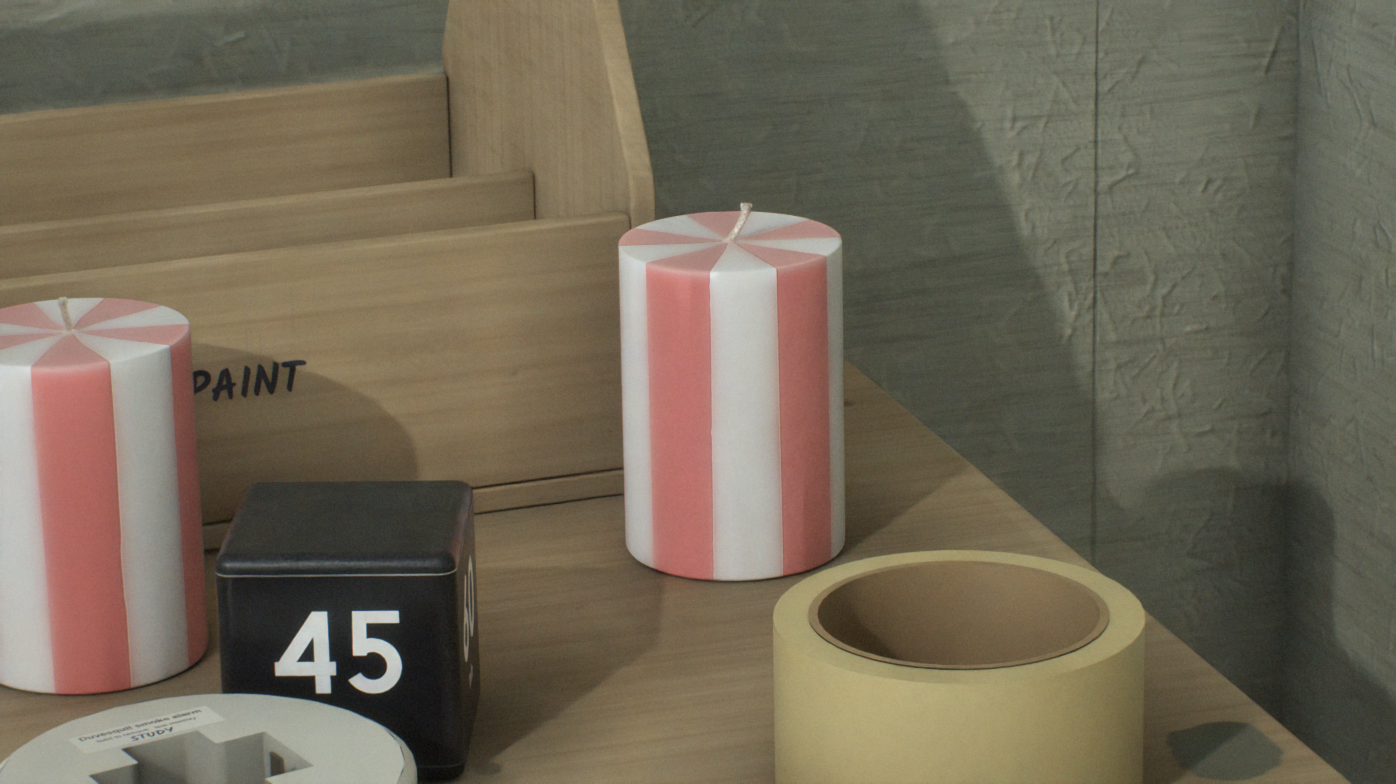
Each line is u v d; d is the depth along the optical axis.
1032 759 1.065
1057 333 1.708
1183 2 1.683
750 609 1.249
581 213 1.376
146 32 1.555
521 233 1.313
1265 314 1.736
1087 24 1.673
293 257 1.290
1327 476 1.723
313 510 1.144
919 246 1.678
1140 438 1.734
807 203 1.657
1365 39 1.644
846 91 1.649
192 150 1.489
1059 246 1.697
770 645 1.220
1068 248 1.699
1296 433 1.748
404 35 1.586
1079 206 1.695
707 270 1.243
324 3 1.573
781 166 1.649
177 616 1.201
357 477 1.318
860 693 1.066
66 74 1.550
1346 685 1.727
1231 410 1.744
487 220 1.422
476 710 1.176
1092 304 1.709
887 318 1.683
